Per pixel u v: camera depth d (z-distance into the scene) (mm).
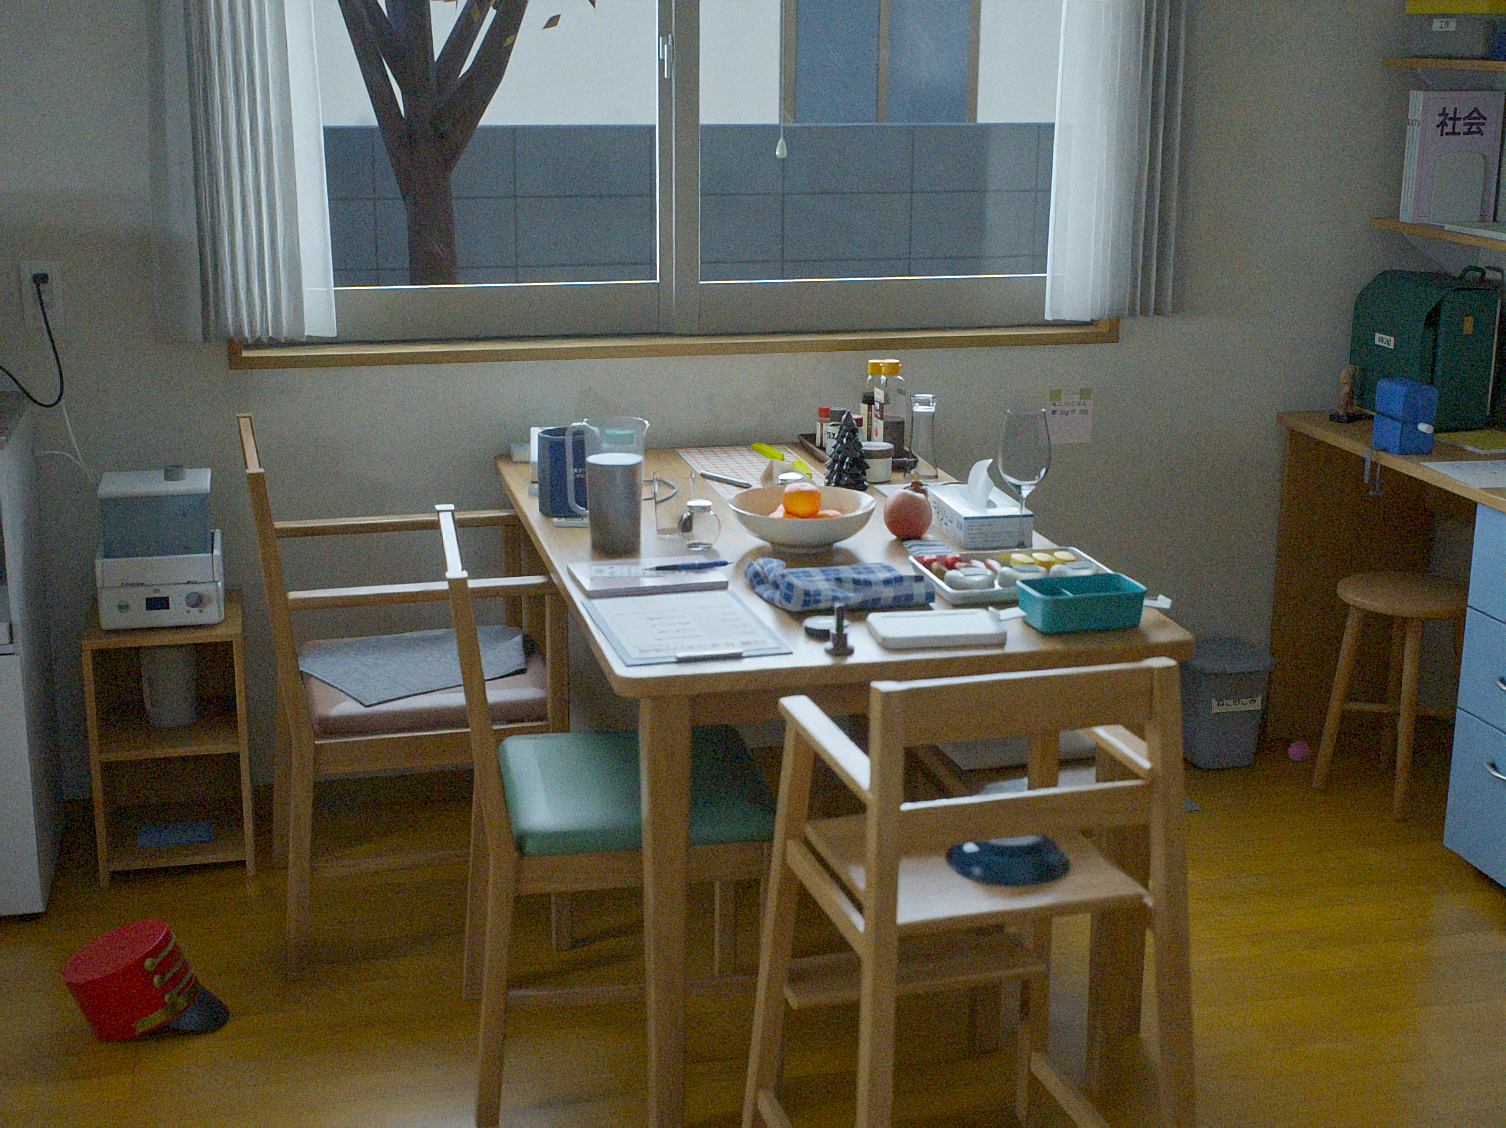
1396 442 3849
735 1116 2901
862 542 3257
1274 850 3846
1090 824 2340
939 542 3228
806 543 3142
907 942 3451
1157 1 3913
